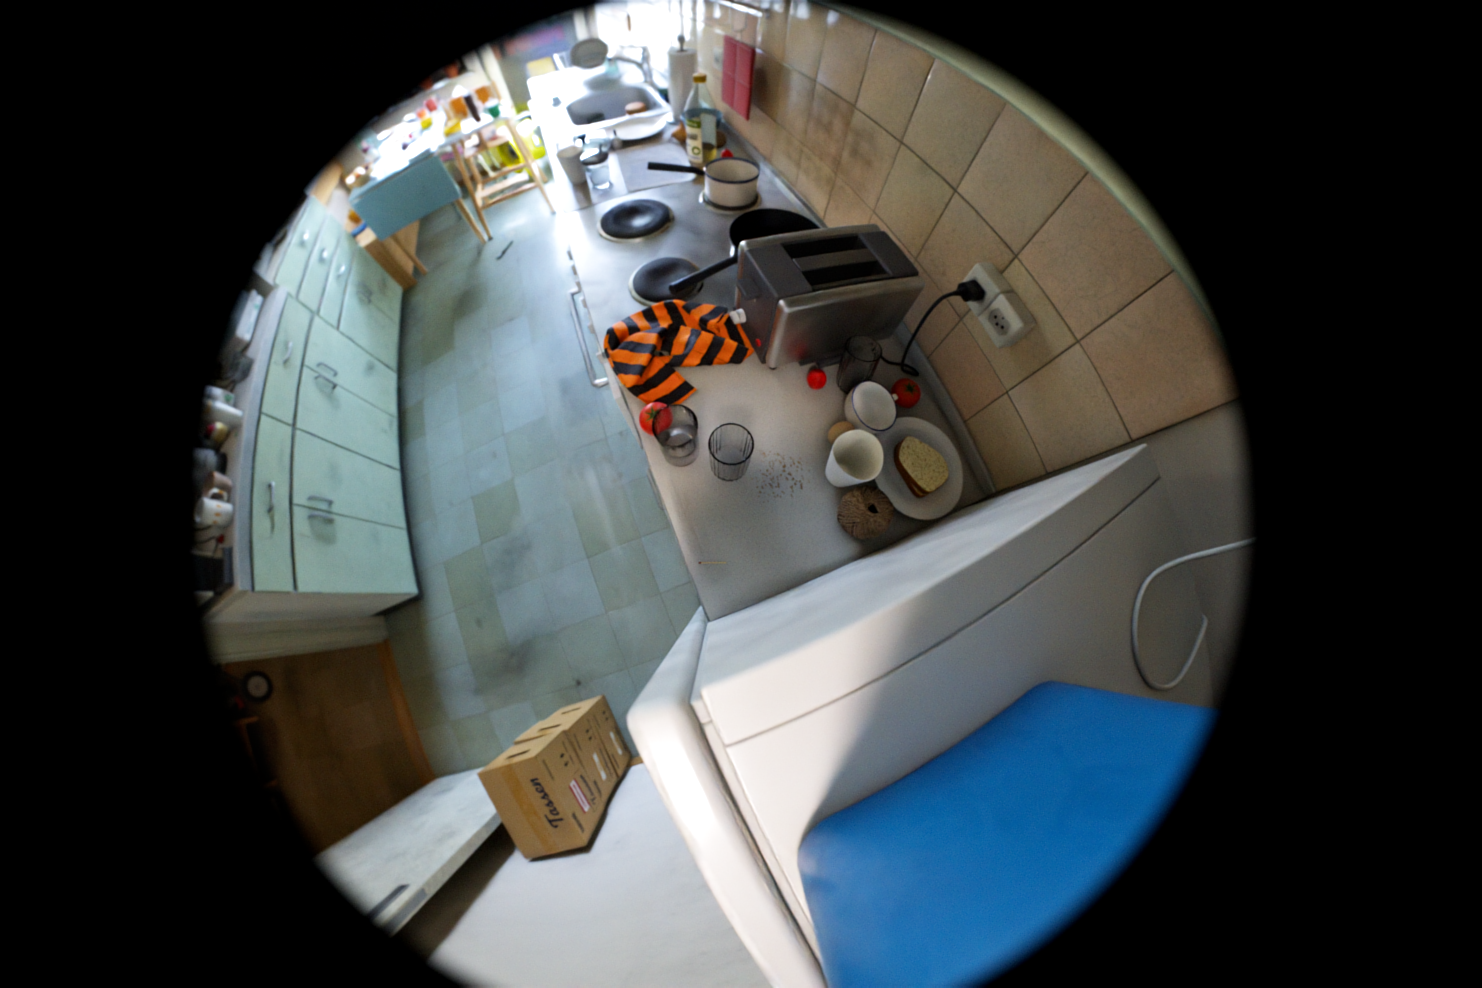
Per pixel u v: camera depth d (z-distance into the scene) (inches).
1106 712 5.01
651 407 21.96
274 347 28.50
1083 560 8.43
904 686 7.77
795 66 17.40
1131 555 8.51
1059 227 10.38
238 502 21.94
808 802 7.21
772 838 7.01
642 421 22.05
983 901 3.12
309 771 45.51
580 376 63.14
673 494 22.90
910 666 7.86
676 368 24.59
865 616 8.17
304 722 47.84
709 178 25.32
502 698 52.23
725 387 24.37
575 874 24.85
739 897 6.70
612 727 49.95
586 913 19.41
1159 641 7.94
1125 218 7.43
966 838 4.48
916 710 7.66
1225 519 7.82
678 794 7.28
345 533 38.63
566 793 30.91
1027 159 9.66
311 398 35.57
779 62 18.31
